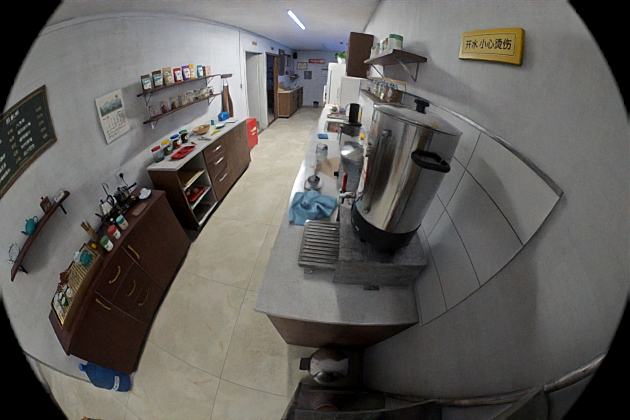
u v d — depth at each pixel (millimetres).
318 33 2925
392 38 675
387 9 933
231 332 1138
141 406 382
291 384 887
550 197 138
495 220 285
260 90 3940
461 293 355
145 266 1020
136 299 870
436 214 555
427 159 353
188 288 1357
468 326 293
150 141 1333
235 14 1447
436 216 554
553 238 127
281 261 711
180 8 801
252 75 3647
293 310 563
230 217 2095
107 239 695
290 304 579
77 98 379
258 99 4071
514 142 226
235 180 2675
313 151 1500
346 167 990
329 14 1704
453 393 218
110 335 518
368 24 1821
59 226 414
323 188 1100
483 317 257
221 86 2319
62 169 417
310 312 560
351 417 239
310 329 653
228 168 2302
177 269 1482
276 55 4123
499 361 153
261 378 899
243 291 1426
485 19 168
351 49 1719
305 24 2261
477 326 264
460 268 386
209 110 2216
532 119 162
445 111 489
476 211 356
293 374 948
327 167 1298
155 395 534
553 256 121
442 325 397
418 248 582
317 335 736
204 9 1037
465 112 390
